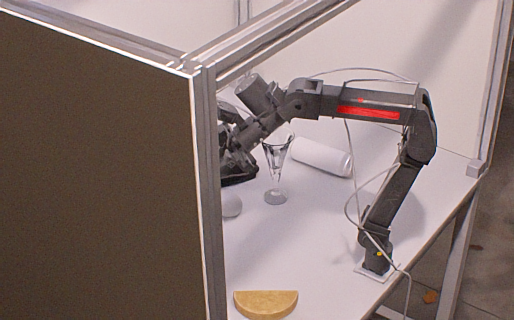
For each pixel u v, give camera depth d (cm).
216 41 92.3
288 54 231.6
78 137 104.6
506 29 180.0
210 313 107.5
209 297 105.7
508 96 416.1
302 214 190.7
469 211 212.0
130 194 103.4
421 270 304.4
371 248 166.2
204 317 107.4
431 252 313.1
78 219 115.7
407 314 284.9
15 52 104.3
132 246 109.7
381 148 214.0
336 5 106.9
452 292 230.6
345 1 108.3
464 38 192.9
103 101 96.9
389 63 211.1
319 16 103.9
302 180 202.0
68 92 100.8
